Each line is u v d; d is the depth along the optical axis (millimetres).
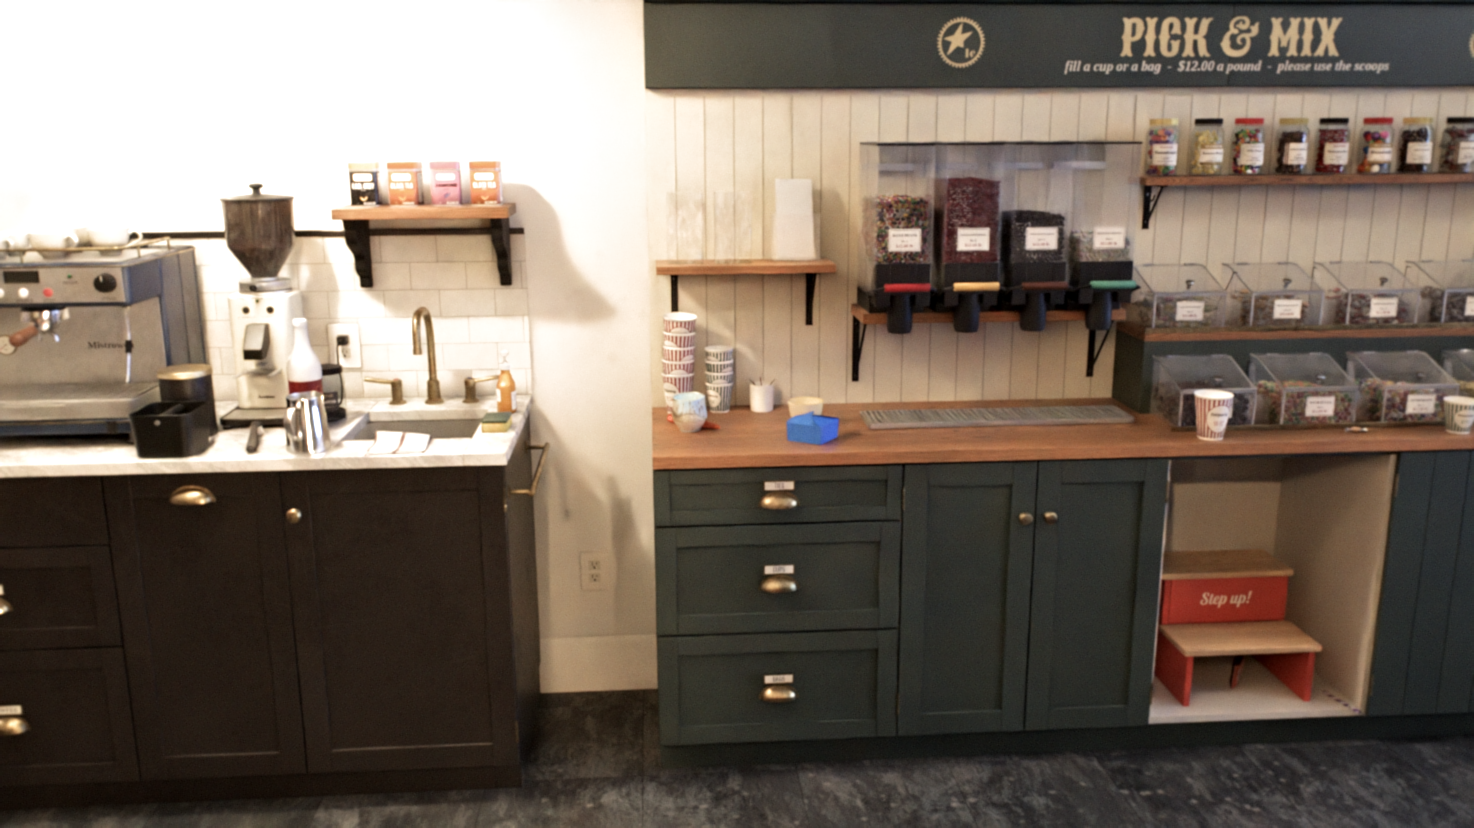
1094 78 3283
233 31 3160
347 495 2837
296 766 2974
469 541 2884
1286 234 3458
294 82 3199
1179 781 3120
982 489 3017
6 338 2993
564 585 3573
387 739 2984
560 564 3557
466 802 3041
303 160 3246
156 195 3239
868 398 3479
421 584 2900
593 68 3246
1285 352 3320
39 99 3163
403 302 3342
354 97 3219
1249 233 3450
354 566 2877
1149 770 3174
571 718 3471
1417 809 2986
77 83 3161
